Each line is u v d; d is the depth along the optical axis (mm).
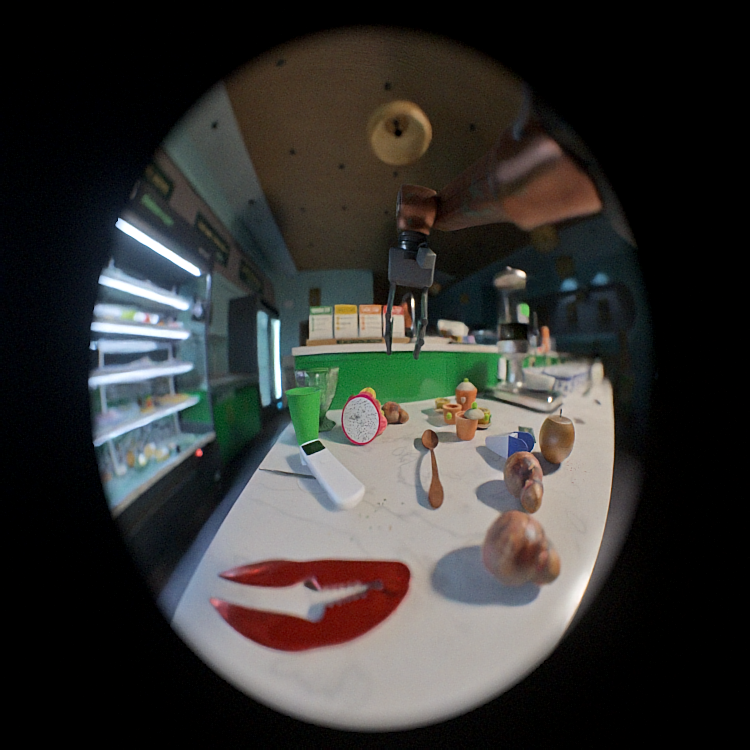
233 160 844
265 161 1166
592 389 441
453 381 704
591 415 226
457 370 705
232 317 2098
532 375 446
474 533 125
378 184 2051
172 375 865
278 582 76
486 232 2746
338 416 543
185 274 768
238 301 2101
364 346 597
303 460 264
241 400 1769
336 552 125
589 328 1852
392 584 87
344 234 3349
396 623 63
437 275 5317
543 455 183
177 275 702
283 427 2740
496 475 201
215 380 1657
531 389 461
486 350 731
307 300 4927
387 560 109
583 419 233
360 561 108
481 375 744
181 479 544
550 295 3088
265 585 71
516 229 2247
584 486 85
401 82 469
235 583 60
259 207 1885
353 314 699
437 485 192
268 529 134
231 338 2124
